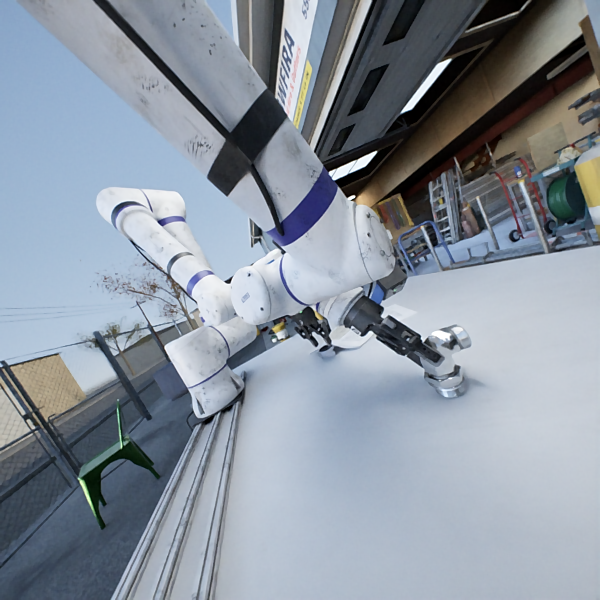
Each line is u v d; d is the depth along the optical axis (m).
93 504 1.699
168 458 2.259
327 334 0.670
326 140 3.605
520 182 1.406
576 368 0.296
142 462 1.950
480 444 0.266
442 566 0.191
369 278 0.259
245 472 0.418
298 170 0.194
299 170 0.194
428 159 5.824
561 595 0.152
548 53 3.418
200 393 0.716
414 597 0.182
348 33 1.717
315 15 1.683
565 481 0.202
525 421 0.266
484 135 6.134
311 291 0.300
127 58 0.141
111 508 1.905
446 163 7.351
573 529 0.176
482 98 4.330
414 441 0.311
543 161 3.193
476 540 0.195
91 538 1.657
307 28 1.805
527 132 6.901
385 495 0.264
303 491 0.322
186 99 0.154
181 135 0.173
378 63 2.651
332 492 0.299
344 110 3.182
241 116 0.164
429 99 4.818
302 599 0.214
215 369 0.739
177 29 0.137
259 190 0.196
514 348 0.382
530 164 5.986
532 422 0.261
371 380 0.499
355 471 0.312
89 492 1.706
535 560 0.171
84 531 1.783
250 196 0.203
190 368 0.707
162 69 0.132
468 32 3.183
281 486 0.348
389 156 6.668
